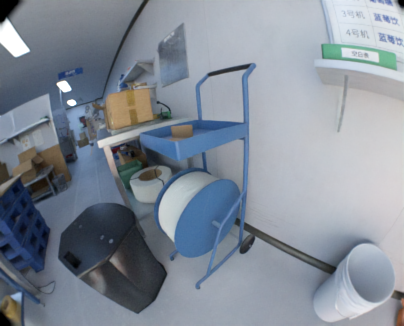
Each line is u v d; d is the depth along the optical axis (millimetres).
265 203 839
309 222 636
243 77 438
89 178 2071
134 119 775
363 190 380
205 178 611
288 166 651
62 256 297
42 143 1530
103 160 2922
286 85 510
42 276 430
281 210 762
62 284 466
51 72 1416
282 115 583
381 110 243
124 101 697
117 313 437
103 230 452
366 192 369
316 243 622
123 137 709
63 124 2959
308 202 616
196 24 671
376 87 182
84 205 1363
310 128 506
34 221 659
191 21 683
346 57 156
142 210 1011
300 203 654
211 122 627
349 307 197
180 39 813
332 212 520
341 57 165
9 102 1011
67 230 420
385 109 228
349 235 455
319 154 511
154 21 942
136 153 1622
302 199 639
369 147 326
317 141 501
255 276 671
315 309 375
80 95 4213
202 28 660
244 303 531
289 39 395
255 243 894
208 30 641
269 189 785
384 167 285
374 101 255
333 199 506
